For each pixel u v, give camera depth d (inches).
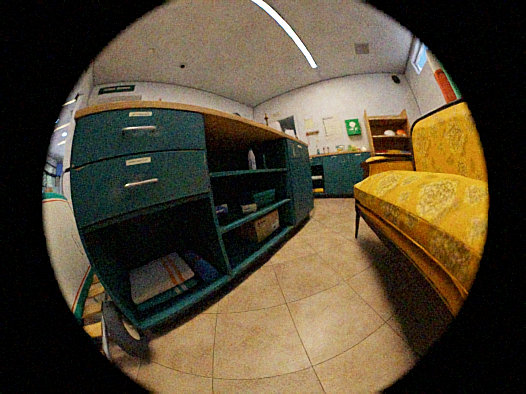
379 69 42.82
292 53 51.95
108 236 12.60
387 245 14.74
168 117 12.80
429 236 5.50
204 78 67.43
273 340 12.00
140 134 10.13
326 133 98.90
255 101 122.23
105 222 7.39
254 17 19.58
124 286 10.80
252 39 37.75
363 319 11.07
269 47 46.23
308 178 56.56
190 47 31.81
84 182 4.50
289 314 16.64
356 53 36.85
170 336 10.05
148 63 26.69
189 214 28.17
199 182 17.99
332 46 37.97
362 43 24.42
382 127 67.61
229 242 38.60
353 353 6.26
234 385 4.16
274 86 96.26
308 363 7.17
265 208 34.82
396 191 13.51
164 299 14.14
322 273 25.20
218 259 24.15
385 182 17.75
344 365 4.99
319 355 8.00
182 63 42.60
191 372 4.68
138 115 9.15
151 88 46.91
